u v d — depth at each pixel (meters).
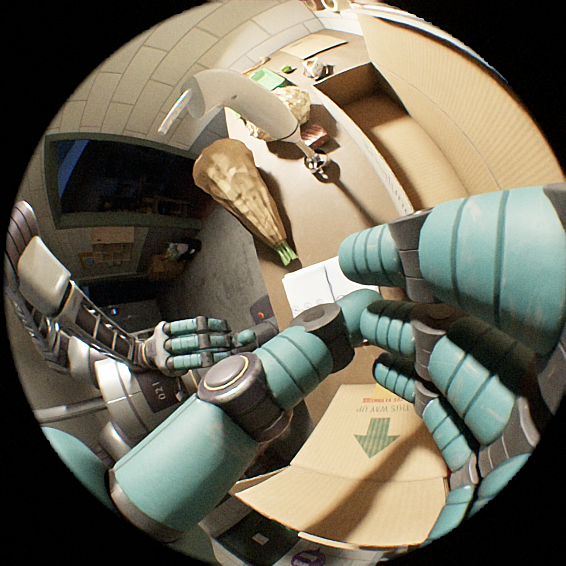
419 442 0.116
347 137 0.278
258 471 1.698
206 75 0.060
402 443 0.131
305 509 0.058
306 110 0.259
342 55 0.189
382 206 0.272
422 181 0.218
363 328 0.080
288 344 0.074
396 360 0.080
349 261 0.068
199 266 2.290
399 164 0.234
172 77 0.250
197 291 2.398
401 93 0.142
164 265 2.257
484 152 0.073
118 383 0.229
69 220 0.525
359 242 0.062
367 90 0.201
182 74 0.267
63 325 0.086
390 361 0.081
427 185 0.214
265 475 0.133
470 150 0.099
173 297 3.113
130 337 0.280
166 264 2.292
